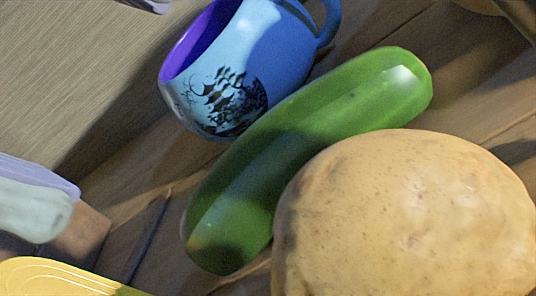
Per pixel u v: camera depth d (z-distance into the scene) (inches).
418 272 9.40
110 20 26.93
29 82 29.44
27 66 28.94
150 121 29.62
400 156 9.77
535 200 11.27
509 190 9.82
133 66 28.06
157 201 22.98
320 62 20.56
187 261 19.04
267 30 19.31
